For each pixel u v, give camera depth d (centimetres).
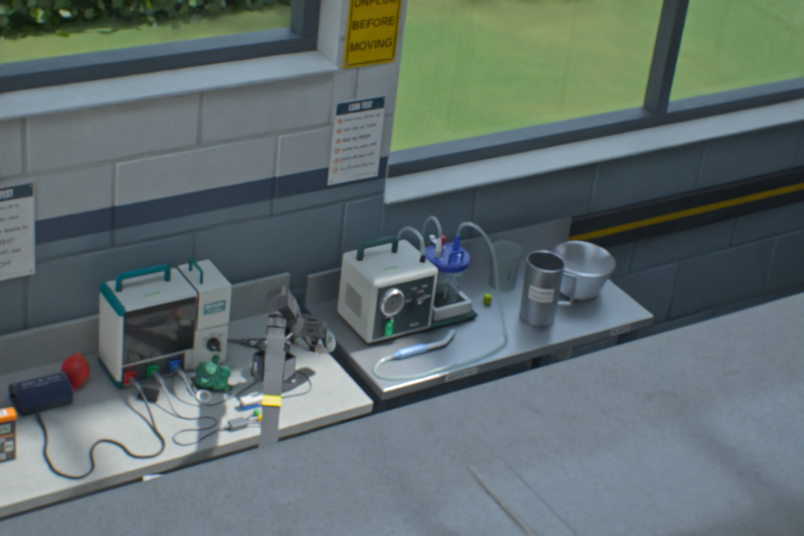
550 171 447.3
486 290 434.4
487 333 415.1
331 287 417.7
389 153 412.8
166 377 380.4
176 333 374.8
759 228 518.1
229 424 364.9
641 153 465.8
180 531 142.4
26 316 373.1
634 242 485.9
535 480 155.3
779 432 167.7
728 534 151.5
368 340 402.0
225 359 387.7
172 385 377.8
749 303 534.4
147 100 364.1
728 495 156.9
